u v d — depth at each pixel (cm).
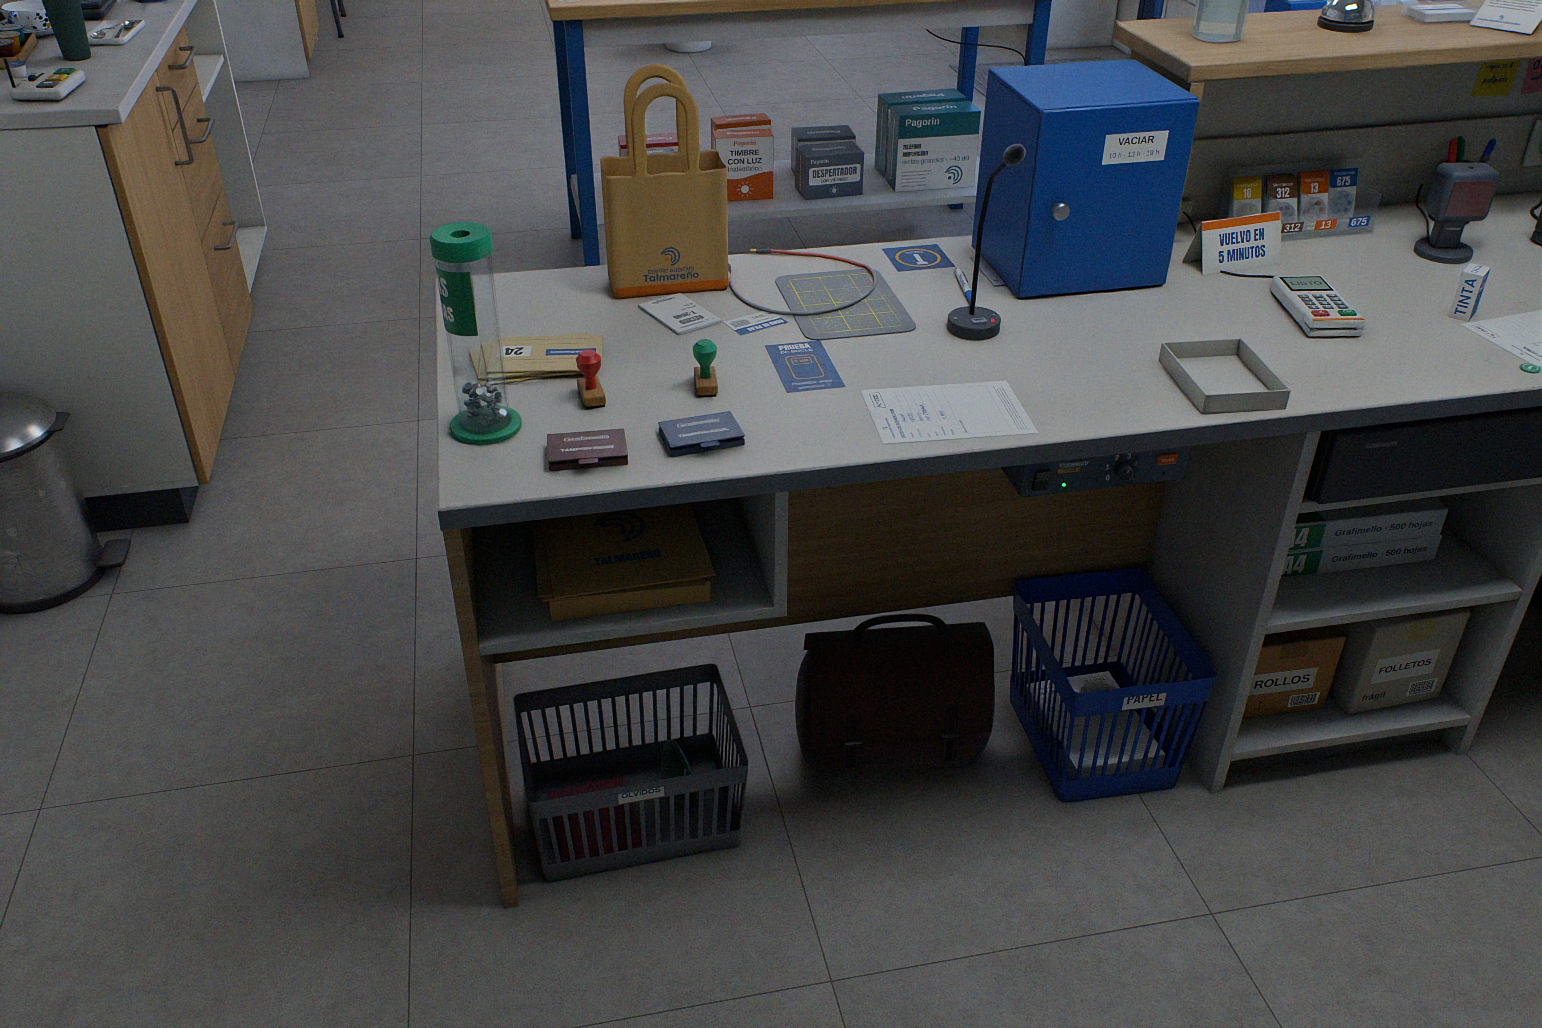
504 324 201.2
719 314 204.3
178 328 276.2
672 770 219.4
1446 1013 188.1
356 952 196.0
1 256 251.0
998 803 220.9
